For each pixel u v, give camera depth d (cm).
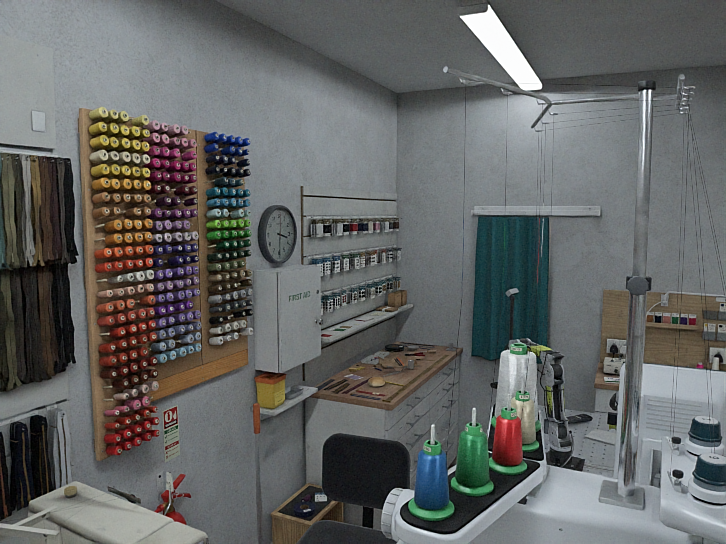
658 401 90.4
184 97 209.2
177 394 213.0
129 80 185.5
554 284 361.6
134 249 180.6
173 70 203.3
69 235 159.2
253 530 261.7
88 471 177.4
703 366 324.3
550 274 362.2
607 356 347.5
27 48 150.8
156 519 121.7
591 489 72.5
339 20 246.1
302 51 282.0
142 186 181.9
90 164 169.3
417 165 395.0
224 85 229.5
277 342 250.5
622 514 66.0
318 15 239.7
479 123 373.3
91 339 173.0
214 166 215.5
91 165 169.6
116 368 177.7
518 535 69.9
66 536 121.2
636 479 93.0
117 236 173.0
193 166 204.3
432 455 59.9
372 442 232.8
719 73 310.5
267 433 269.2
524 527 69.6
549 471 78.1
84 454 175.8
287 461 286.6
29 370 152.4
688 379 89.8
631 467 68.6
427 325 402.7
